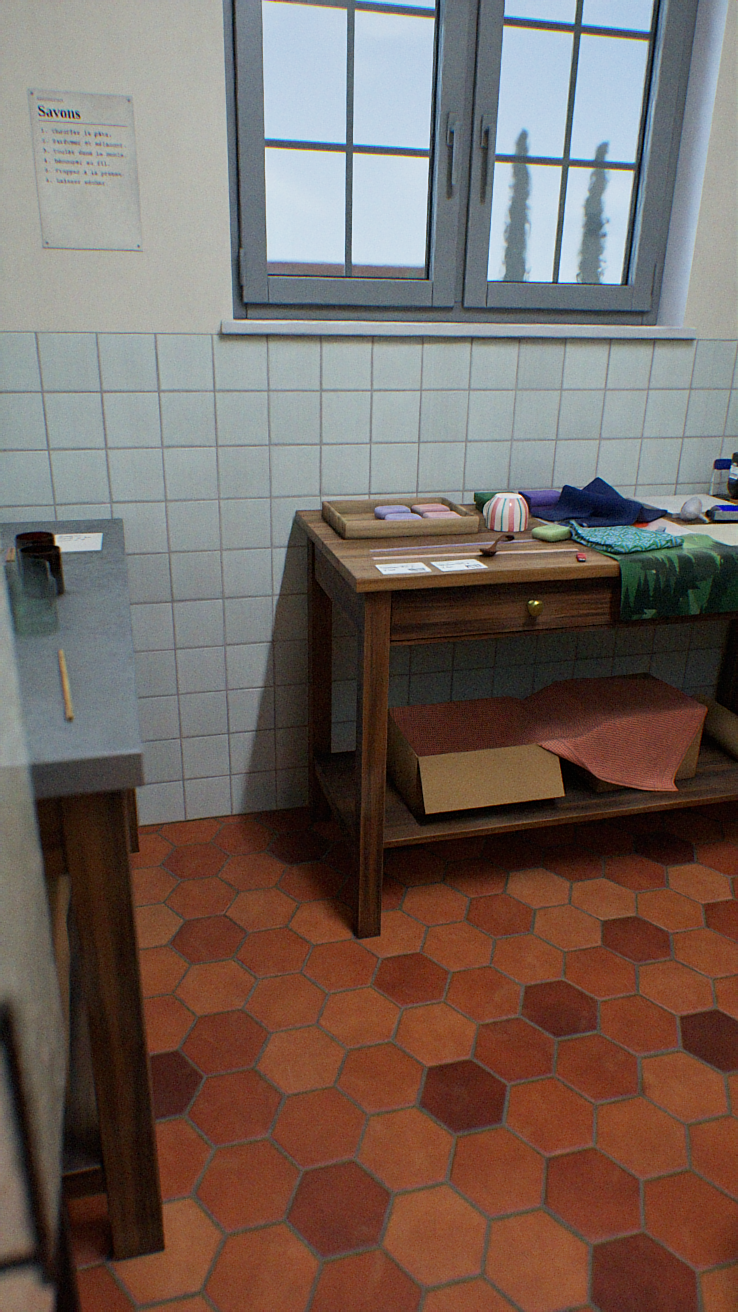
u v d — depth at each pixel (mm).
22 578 1687
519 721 2355
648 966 2018
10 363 2010
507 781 2154
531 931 2125
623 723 2235
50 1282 503
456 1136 1597
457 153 2145
